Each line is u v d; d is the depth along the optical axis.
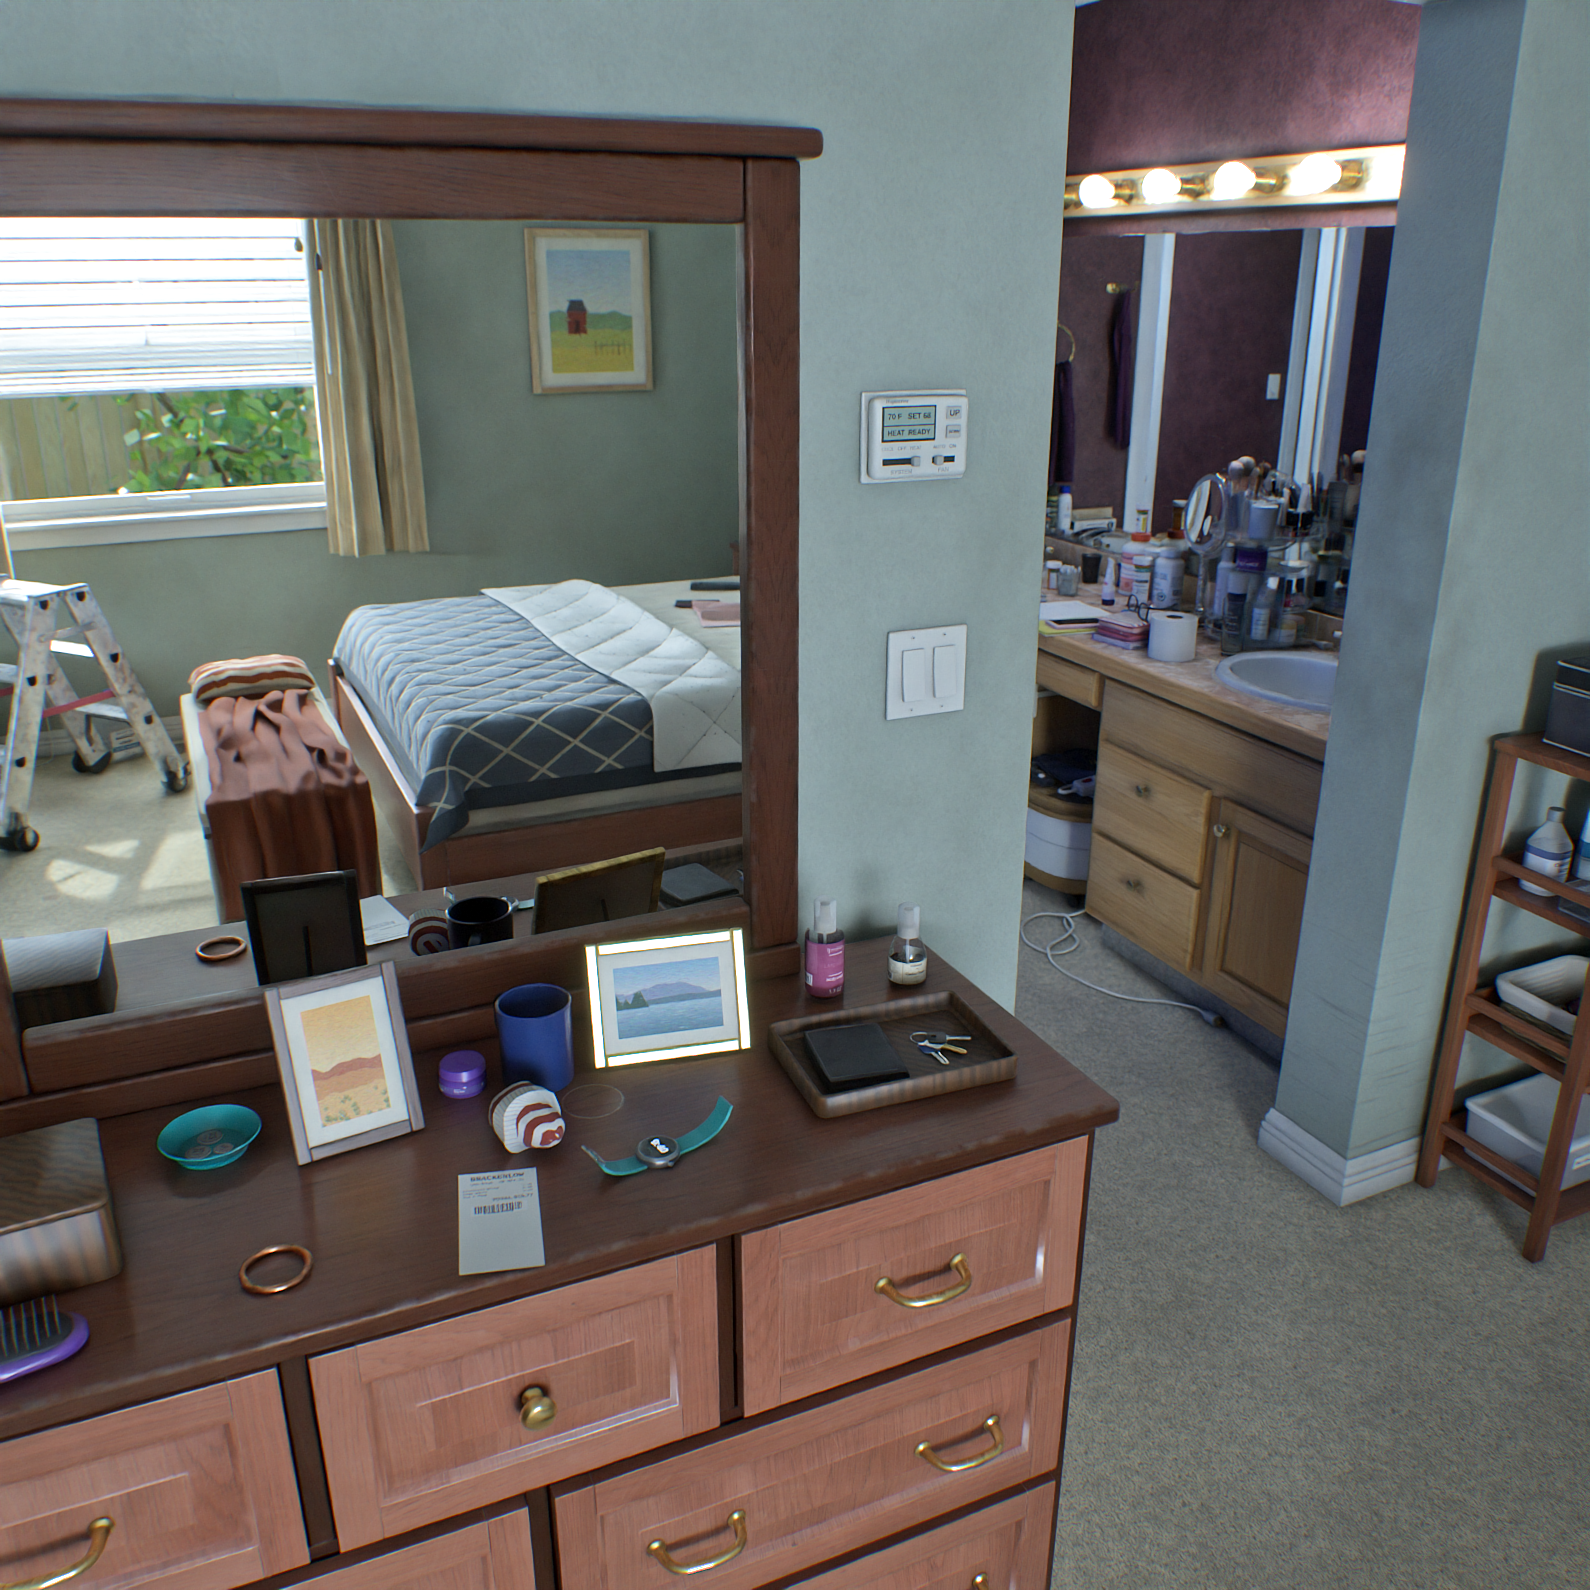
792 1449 1.465
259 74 1.289
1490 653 2.384
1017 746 1.913
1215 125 3.611
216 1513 1.189
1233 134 3.558
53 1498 1.119
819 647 1.734
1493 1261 2.524
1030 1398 1.596
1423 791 2.422
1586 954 2.794
